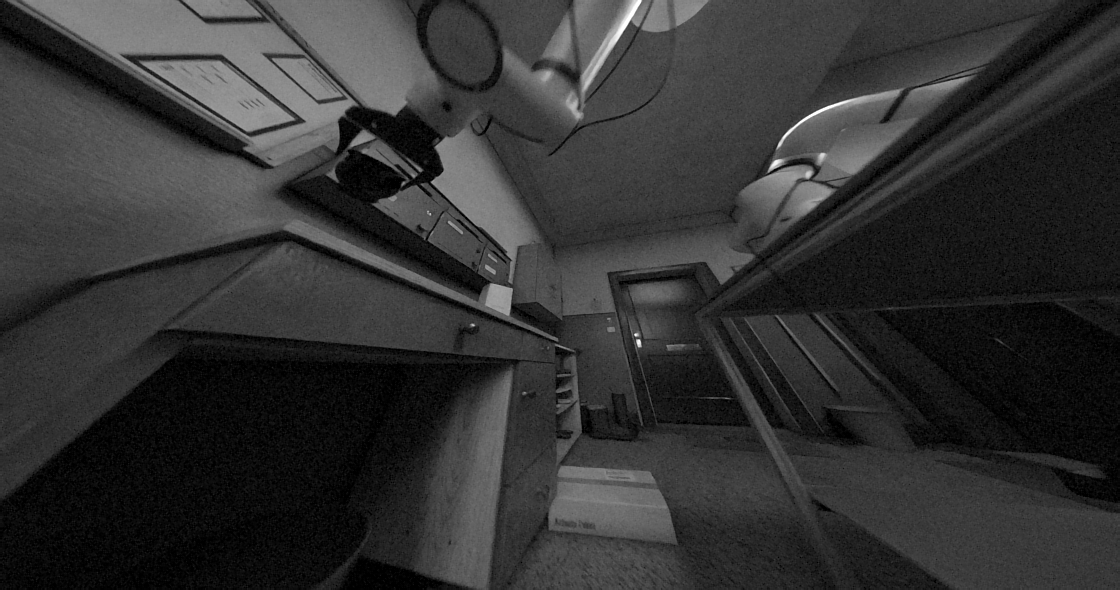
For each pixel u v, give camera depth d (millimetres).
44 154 292
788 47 1390
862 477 893
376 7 931
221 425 373
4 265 260
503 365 603
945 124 191
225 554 299
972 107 178
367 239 679
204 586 280
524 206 2410
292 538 327
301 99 583
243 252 212
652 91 1607
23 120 285
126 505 293
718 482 859
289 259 202
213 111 433
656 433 1519
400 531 430
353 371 569
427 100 302
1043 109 161
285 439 436
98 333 170
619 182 2387
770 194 430
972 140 182
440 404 577
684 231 2956
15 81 285
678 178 2340
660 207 2758
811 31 1324
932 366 1440
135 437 307
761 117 1776
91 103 328
